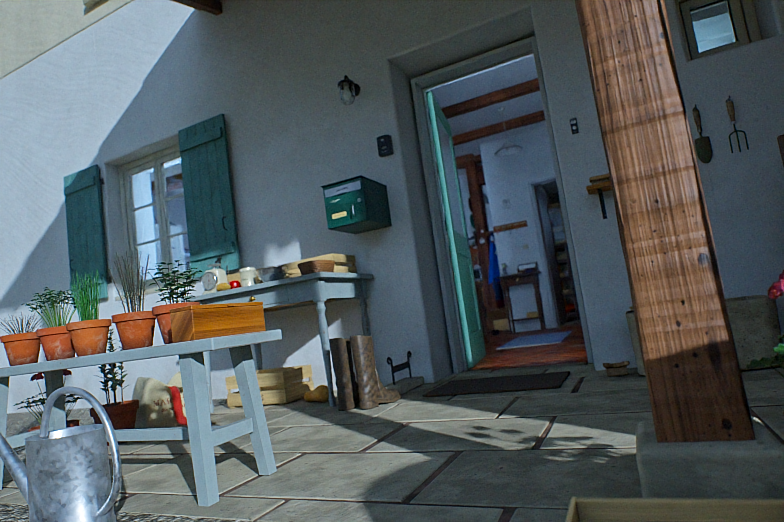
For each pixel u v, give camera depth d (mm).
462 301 3606
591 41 932
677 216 861
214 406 3464
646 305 876
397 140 3307
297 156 3650
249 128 3856
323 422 2334
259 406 1614
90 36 4755
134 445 2397
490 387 2610
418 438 1793
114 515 1311
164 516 1323
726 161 2508
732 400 814
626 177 897
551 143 3173
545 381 2555
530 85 5377
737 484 776
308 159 3607
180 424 2815
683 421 843
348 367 2607
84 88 4763
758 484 764
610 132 913
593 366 2890
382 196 3243
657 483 824
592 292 2759
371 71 3409
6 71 5371
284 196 3688
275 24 3783
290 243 3649
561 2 2883
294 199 3648
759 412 1503
